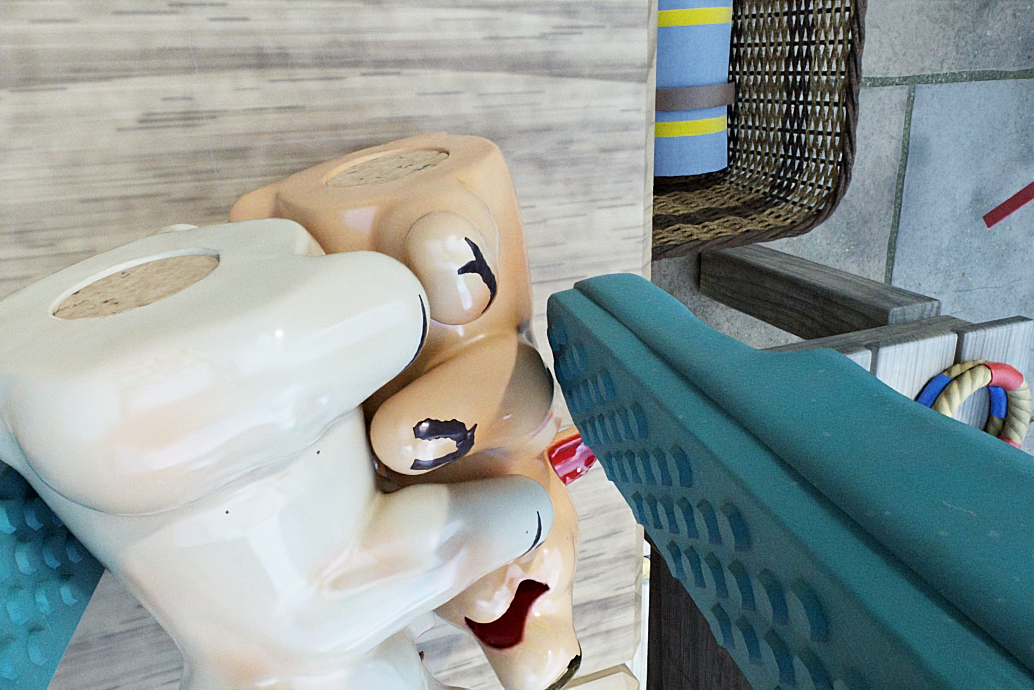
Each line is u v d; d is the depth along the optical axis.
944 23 1.140
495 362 0.088
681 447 0.056
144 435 0.058
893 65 1.130
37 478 0.066
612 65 0.116
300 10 0.098
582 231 0.122
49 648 0.070
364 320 0.066
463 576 0.084
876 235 1.214
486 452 0.098
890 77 1.139
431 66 0.106
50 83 0.091
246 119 0.100
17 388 0.059
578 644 0.105
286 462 0.071
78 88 0.092
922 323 0.810
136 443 0.058
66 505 0.067
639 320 0.075
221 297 0.064
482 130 0.111
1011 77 1.225
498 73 0.110
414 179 0.085
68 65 0.091
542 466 0.111
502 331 0.092
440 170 0.086
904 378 0.714
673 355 0.065
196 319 0.061
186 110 0.097
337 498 0.078
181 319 0.062
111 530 0.069
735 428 0.053
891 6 1.099
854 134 0.835
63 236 0.096
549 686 0.102
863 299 0.844
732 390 0.056
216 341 0.060
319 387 0.063
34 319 0.068
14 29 0.088
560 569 0.103
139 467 0.058
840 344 0.760
